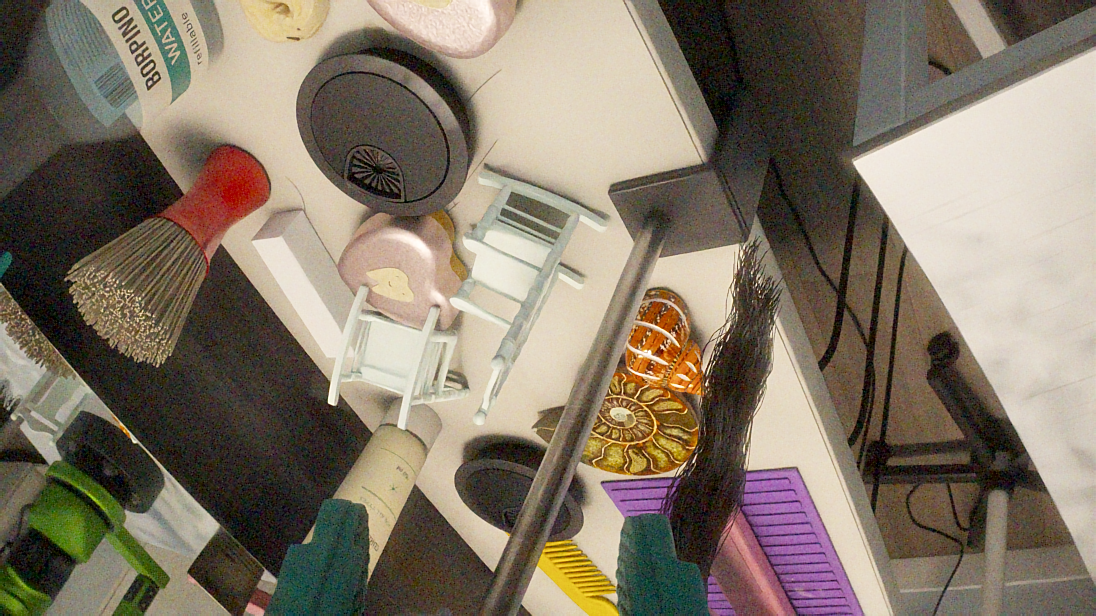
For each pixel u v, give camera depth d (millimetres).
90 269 440
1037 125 441
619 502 613
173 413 530
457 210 484
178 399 535
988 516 1462
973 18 922
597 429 546
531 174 450
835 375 1661
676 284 466
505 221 435
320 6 413
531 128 430
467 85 426
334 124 439
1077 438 576
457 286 496
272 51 451
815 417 496
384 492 572
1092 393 545
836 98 1284
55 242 475
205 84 483
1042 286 507
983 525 1649
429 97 409
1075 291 499
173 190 552
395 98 415
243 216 511
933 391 1598
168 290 440
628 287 393
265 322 603
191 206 476
